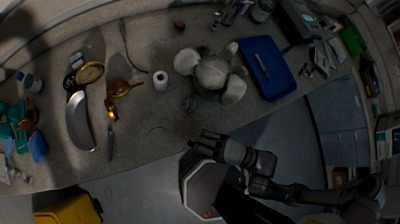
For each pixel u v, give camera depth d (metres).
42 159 0.351
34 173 0.323
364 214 0.132
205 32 0.601
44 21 0.294
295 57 0.697
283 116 1.658
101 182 1.116
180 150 0.481
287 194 0.462
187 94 0.526
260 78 0.604
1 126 0.208
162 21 0.572
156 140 0.472
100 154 0.421
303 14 0.583
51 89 0.415
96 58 0.482
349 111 1.118
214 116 0.529
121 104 0.472
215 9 0.647
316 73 0.719
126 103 0.476
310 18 0.596
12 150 0.299
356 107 1.021
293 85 0.618
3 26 0.147
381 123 0.859
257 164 0.387
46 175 0.341
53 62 0.435
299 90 0.650
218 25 0.625
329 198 0.314
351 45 0.903
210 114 0.528
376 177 0.172
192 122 0.509
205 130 0.385
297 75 0.669
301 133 1.675
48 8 0.263
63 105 0.419
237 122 0.543
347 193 0.249
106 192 1.104
